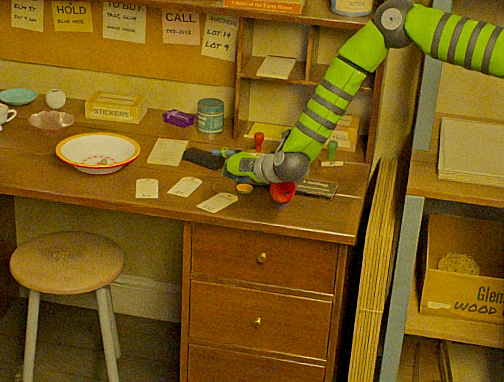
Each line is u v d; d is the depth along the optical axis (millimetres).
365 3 2479
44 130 2690
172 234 3072
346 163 2602
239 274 2395
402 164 2735
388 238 2332
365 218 2908
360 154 2660
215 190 2410
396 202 2515
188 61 2786
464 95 2678
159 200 2344
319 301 2383
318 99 2007
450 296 2436
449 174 2290
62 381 2892
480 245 2707
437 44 1908
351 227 2273
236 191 2412
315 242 2312
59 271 2589
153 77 2830
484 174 2273
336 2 2491
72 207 3104
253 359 2501
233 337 2484
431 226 2710
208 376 2556
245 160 2165
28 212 3148
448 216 2686
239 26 2553
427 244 2529
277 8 2487
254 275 2388
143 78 2854
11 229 3140
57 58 2866
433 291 2439
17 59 2895
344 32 2669
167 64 2803
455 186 2275
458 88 2673
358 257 2972
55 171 2457
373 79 2621
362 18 2478
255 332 2463
